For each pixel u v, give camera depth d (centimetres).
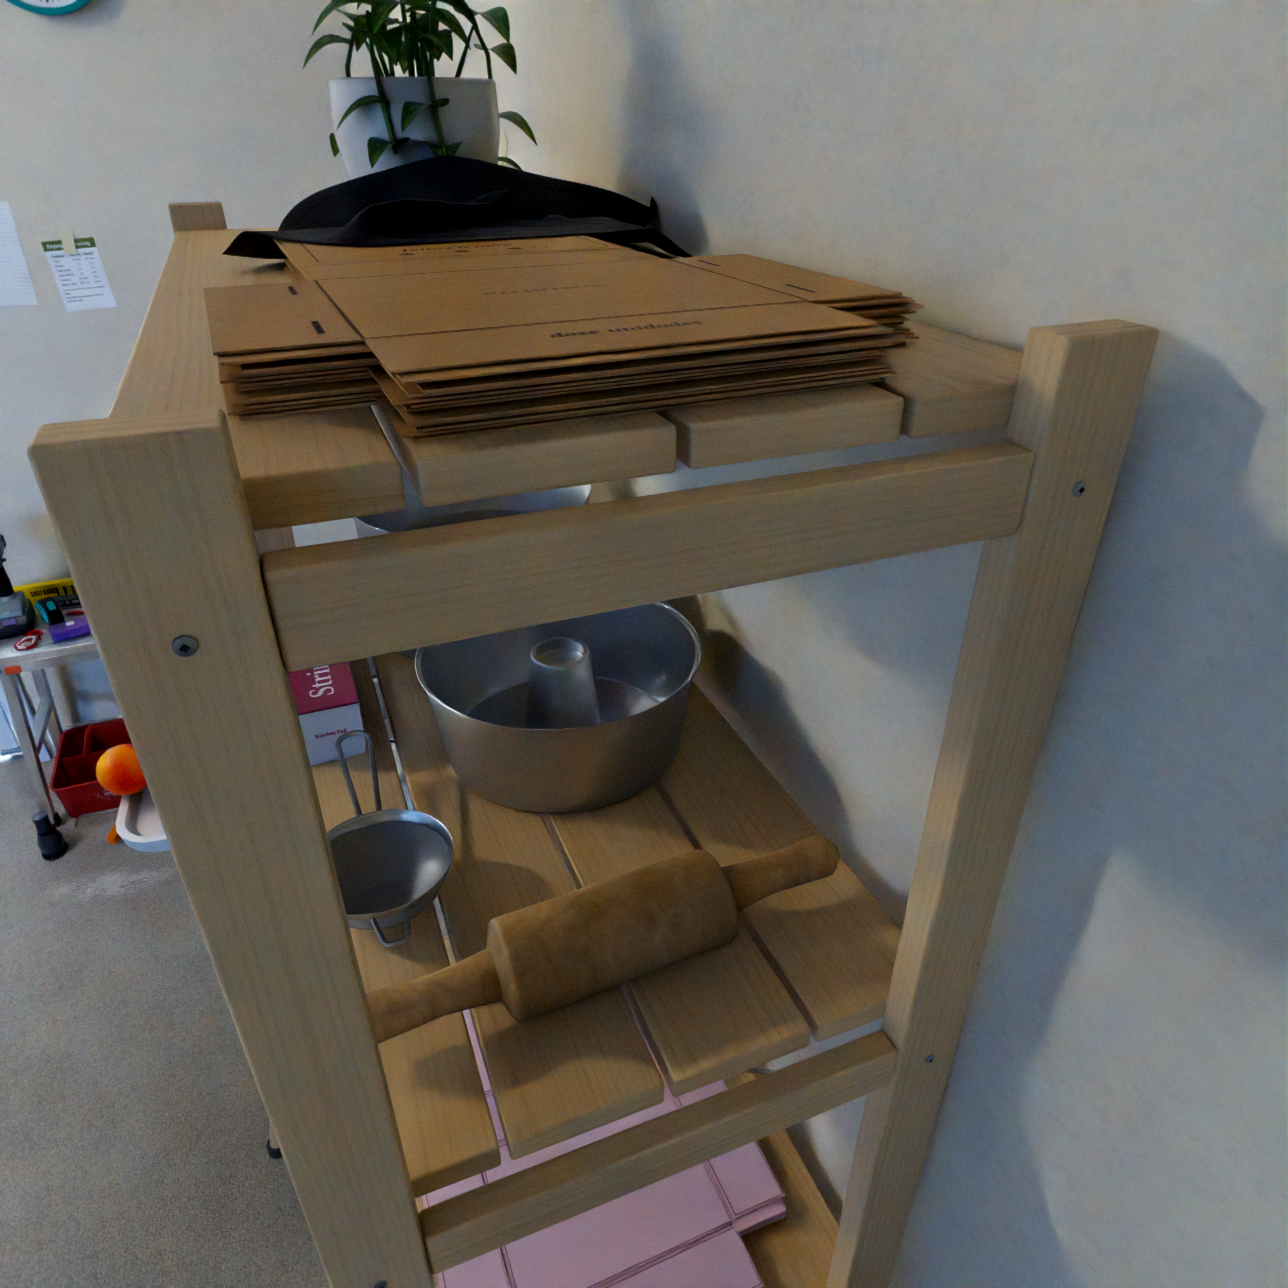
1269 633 31.3
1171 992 38.3
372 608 25.3
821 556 30.5
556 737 58.3
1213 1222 38.6
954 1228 58.6
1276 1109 34.7
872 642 54.3
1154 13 30.8
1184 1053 38.3
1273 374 29.5
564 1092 45.2
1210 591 33.0
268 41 196.2
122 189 198.9
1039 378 31.3
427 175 61.8
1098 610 38.0
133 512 21.5
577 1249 68.9
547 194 64.4
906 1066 50.2
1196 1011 37.3
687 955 50.2
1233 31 28.6
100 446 20.6
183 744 24.9
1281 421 29.5
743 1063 47.4
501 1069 46.3
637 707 74.2
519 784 61.5
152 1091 167.1
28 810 234.6
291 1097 33.0
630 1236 69.7
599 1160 44.3
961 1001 49.0
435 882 56.2
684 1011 49.3
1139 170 32.4
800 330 30.7
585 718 67.4
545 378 27.0
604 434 27.5
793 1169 75.5
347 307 34.3
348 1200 37.2
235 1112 163.6
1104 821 39.9
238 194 207.4
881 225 46.1
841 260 49.8
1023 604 35.3
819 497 29.3
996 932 48.6
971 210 40.2
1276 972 33.5
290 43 197.8
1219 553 32.4
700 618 78.5
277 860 27.8
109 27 185.4
